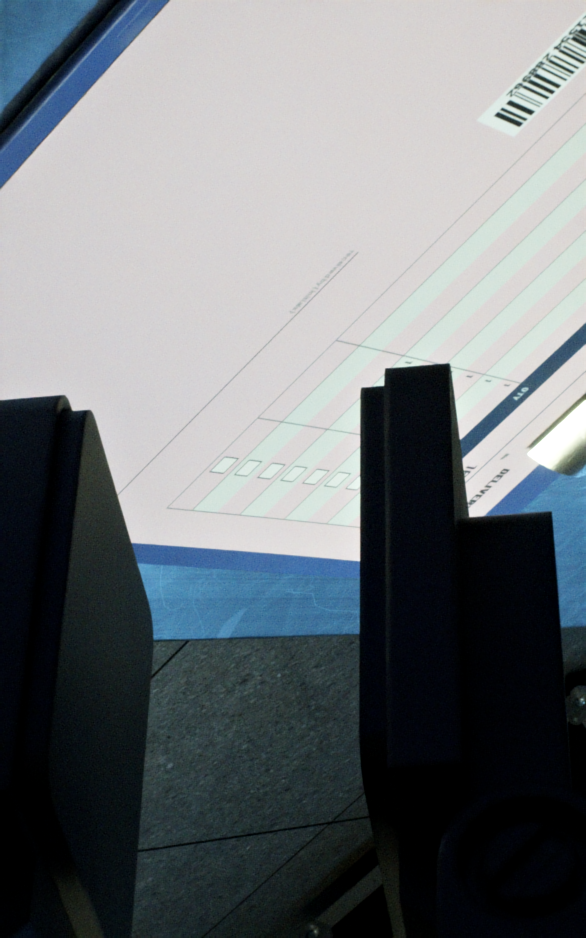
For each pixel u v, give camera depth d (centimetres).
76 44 41.6
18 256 45.5
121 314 49.4
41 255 45.9
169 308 50.3
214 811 376.4
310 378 56.8
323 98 46.8
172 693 324.0
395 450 17.0
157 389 53.0
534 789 15.1
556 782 15.7
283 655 335.4
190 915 417.5
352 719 376.2
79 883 16.5
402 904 15.3
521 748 16.0
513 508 71.9
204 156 46.2
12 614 16.4
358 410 59.9
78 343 49.4
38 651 16.3
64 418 17.9
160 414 54.1
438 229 54.1
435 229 54.0
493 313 59.5
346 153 49.1
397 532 16.4
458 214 54.0
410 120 49.4
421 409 17.2
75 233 46.0
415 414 17.2
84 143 43.6
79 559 17.2
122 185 45.5
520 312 60.4
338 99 47.2
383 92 47.9
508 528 17.4
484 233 55.6
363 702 15.6
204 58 43.5
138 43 42.0
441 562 16.2
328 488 62.9
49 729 15.8
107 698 17.9
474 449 66.2
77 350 49.7
